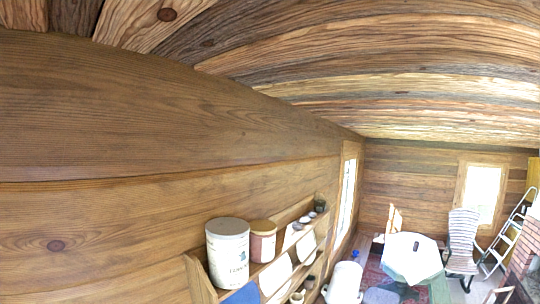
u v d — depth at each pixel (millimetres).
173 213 400
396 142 2990
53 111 180
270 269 734
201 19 236
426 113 707
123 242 291
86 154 240
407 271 1435
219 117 511
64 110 199
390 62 330
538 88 147
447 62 261
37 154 158
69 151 212
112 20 183
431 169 2619
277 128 760
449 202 2388
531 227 762
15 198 111
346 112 934
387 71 378
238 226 459
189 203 439
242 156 599
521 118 378
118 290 257
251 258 555
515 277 665
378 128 1556
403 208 2874
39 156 161
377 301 1378
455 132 1234
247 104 603
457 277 1676
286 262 823
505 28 97
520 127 498
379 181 3146
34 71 135
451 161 2410
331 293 1483
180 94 405
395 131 1676
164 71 363
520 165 1521
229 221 484
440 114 674
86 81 227
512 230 1376
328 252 1667
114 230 278
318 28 253
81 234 218
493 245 1700
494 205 1834
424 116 811
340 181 1668
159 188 371
